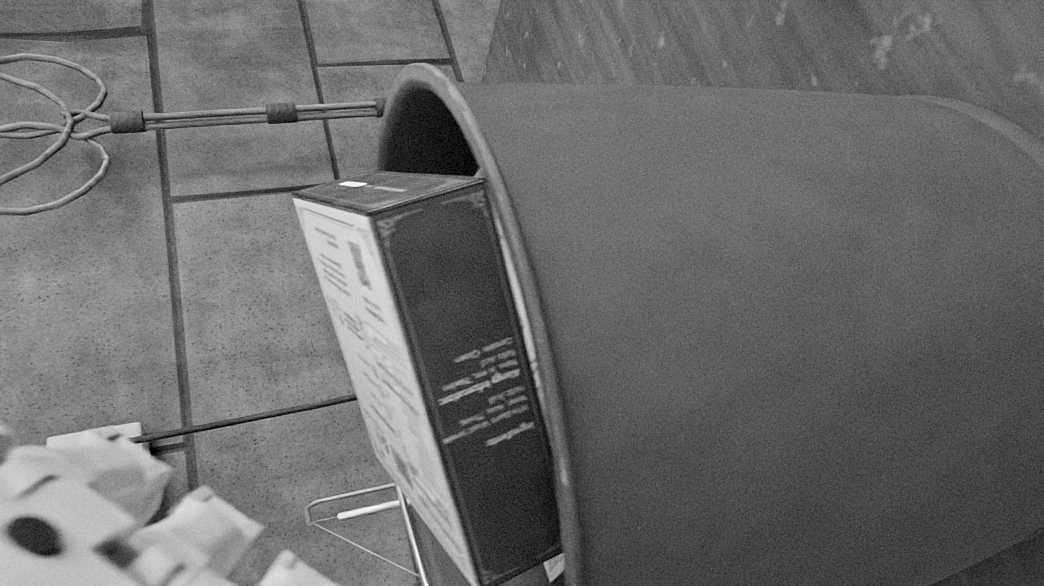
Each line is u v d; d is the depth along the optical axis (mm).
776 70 488
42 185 900
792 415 232
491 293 225
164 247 898
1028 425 280
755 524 231
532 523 246
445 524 254
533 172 233
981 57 353
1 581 70
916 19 384
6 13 1008
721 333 226
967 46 359
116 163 937
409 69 298
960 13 360
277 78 1061
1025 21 332
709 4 545
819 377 237
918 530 269
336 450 826
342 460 823
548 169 235
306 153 1011
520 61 917
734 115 287
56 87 970
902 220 269
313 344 880
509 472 239
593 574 210
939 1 370
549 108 264
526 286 202
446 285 218
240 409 824
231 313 875
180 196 936
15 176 838
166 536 107
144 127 910
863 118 309
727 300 230
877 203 269
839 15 431
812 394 236
